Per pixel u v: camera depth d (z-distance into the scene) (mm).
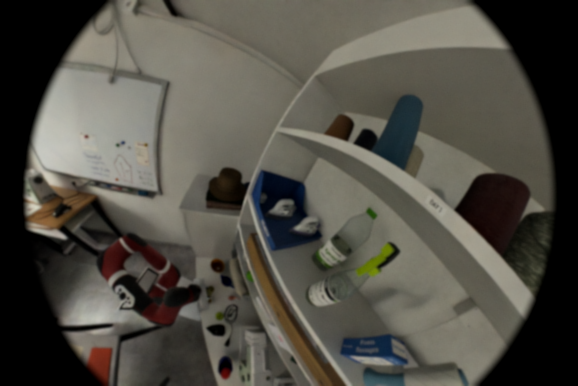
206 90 288
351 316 131
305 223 395
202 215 435
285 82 490
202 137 496
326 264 278
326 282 167
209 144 564
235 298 484
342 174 424
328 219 450
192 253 939
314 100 325
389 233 227
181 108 261
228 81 322
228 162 748
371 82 127
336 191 440
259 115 625
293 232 402
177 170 489
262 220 355
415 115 55
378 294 169
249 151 789
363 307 161
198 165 599
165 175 425
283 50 208
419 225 86
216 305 348
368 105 239
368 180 196
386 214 251
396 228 210
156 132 214
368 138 226
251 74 352
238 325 289
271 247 290
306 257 325
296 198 613
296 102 309
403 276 131
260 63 306
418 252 120
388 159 105
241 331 236
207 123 455
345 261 334
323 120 416
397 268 160
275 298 242
